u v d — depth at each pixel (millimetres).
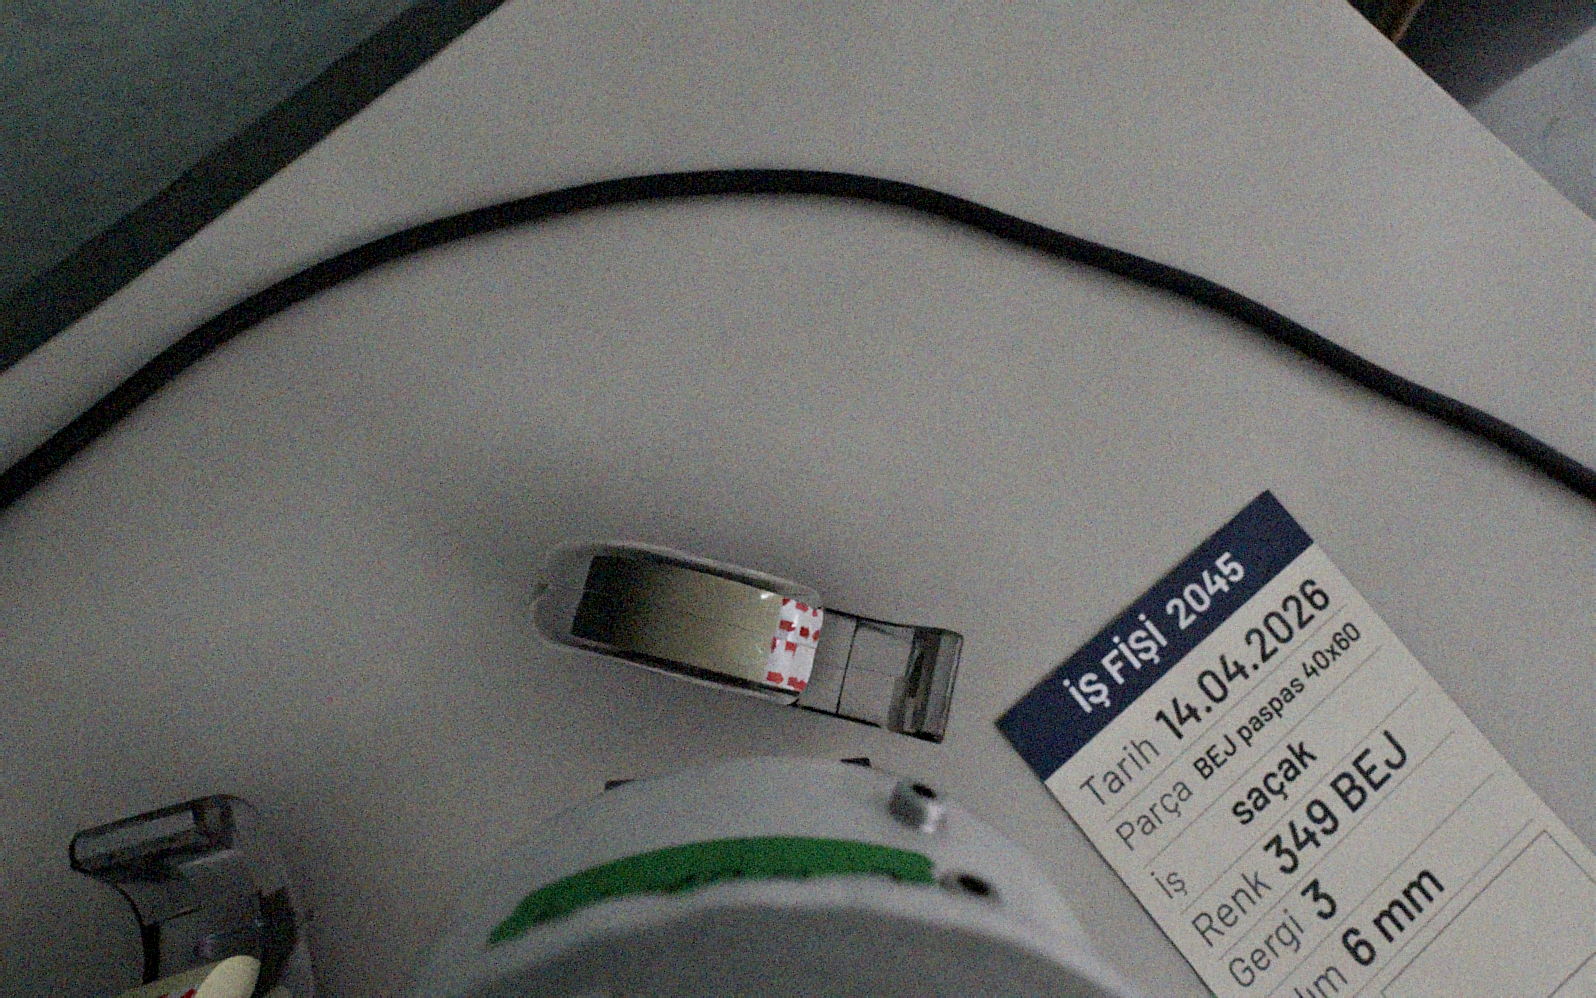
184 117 305
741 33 308
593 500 278
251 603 266
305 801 258
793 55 308
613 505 278
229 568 267
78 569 264
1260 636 285
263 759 259
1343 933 271
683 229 295
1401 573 292
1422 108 322
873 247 299
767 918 61
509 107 298
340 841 257
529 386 283
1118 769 275
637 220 295
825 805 102
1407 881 275
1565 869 279
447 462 277
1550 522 299
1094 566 286
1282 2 326
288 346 279
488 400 281
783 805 101
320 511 272
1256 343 302
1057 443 292
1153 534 289
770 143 302
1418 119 321
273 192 287
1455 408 296
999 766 273
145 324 278
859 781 109
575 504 277
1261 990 267
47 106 273
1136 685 279
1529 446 296
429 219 290
